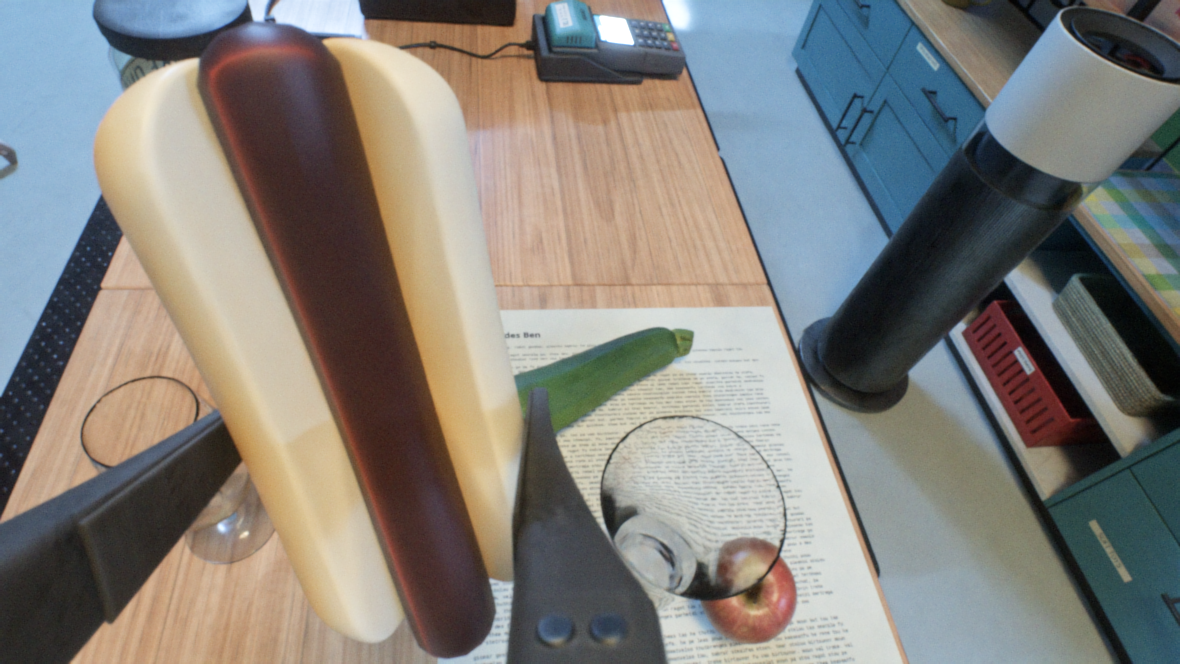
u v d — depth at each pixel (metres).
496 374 0.141
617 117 0.725
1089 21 1.050
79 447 0.417
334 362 0.125
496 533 0.154
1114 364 1.371
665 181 0.667
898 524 1.487
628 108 0.739
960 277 1.292
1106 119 0.987
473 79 0.733
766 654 0.396
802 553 0.439
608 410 0.488
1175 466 1.199
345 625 0.141
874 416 1.667
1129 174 1.478
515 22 0.823
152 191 0.092
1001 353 1.625
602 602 0.076
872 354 1.550
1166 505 1.216
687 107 0.756
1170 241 1.337
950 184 1.232
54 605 0.090
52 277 1.588
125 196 0.094
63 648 0.092
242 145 0.097
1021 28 1.903
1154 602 1.240
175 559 0.384
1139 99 0.952
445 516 0.147
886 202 2.044
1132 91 0.947
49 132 1.896
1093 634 1.388
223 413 0.125
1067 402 1.654
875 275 1.468
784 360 0.541
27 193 1.742
